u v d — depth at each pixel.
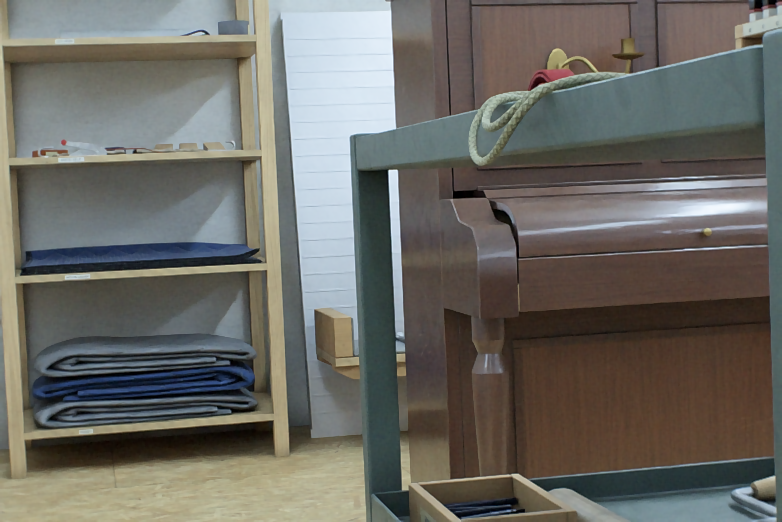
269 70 4.397
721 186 2.799
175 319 4.920
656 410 2.867
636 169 2.833
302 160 4.890
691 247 2.587
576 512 1.084
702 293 2.593
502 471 2.573
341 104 4.945
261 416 4.437
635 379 2.854
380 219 1.215
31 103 4.783
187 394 4.499
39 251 4.710
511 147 0.768
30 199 4.795
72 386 4.371
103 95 4.835
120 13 4.836
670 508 1.224
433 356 2.853
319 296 4.837
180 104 4.893
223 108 4.927
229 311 4.961
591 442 2.838
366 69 4.981
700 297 2.593
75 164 4.463
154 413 4.398
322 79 4.945
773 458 1.303
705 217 2.600
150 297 4.898
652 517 1.194
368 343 1.218
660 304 2.861
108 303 4.867
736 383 2.903
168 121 4.887
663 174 2.847
